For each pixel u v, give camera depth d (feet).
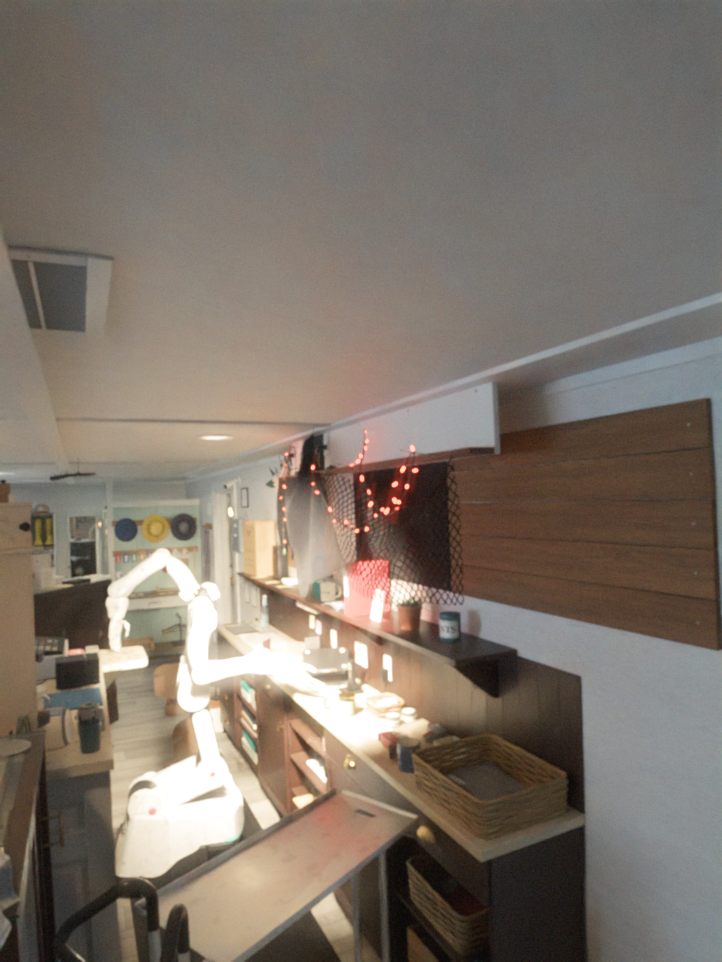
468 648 6.964
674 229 2.609
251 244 2.650
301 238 2.609
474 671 7.010
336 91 1.652
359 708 9.312
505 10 1.373
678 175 2.146
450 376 5.789
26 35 1.379
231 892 4.855
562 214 2.451
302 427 9.416
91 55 1.462
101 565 26.526
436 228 2.556
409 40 1.465
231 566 24.680
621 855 5.495
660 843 5.107
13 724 6.634
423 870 7.158
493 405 5.827
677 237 2.695
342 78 1.599
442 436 6.644
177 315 3.609
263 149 1.923
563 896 5.750
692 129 1.860
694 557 4.754
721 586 4.609
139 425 8.462
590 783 5.854
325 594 10.551
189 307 3.471
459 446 6.351
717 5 1.352
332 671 10.360
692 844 4.822
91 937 6.247
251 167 2.027
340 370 5.349
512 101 1.716
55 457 12.487
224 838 9.433
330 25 1.407
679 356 4.837
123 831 9.577
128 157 1.927
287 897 4.777
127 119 1.730
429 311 3.722
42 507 24.997
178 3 1.318
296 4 1.339
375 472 9.984
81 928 6.213
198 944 4.249
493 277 3.164
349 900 8.345
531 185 2.209
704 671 4.743
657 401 5.116
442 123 1.816
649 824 5.215
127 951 8.028
